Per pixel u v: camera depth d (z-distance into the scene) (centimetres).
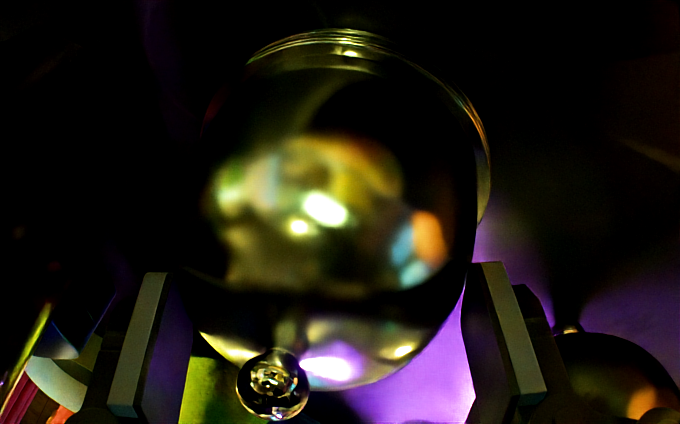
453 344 20.6
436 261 11.1
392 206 10.6
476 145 14.2
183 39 14.8
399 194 10.7
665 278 16.8
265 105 11.9
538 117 14.3
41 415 274.8
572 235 16.5
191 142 17.0
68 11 14.8
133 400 9.0
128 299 11.5
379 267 10.4
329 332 10.6
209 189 11.1
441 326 12.2
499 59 13.5
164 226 19.6
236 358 12.0
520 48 13.2
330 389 12.4
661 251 16.1
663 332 18.3
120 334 10.8
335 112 11.4
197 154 12.3
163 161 17.7
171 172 18.0
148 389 9.4
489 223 16.8
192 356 19.2
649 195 15.0
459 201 12.0
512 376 9.3
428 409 23.7
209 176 11.3
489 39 13.3
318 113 11.3
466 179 12.7
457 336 20.3
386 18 13.5
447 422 24.2
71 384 29.0
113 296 22.3
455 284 11.8
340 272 10.2
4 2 14.9
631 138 14.0
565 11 12.4
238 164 10.9
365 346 11.0
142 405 9.0
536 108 14.2
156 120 16.8
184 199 11.7
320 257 10.2
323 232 10.2
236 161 11.0
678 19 11.7
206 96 15.9
